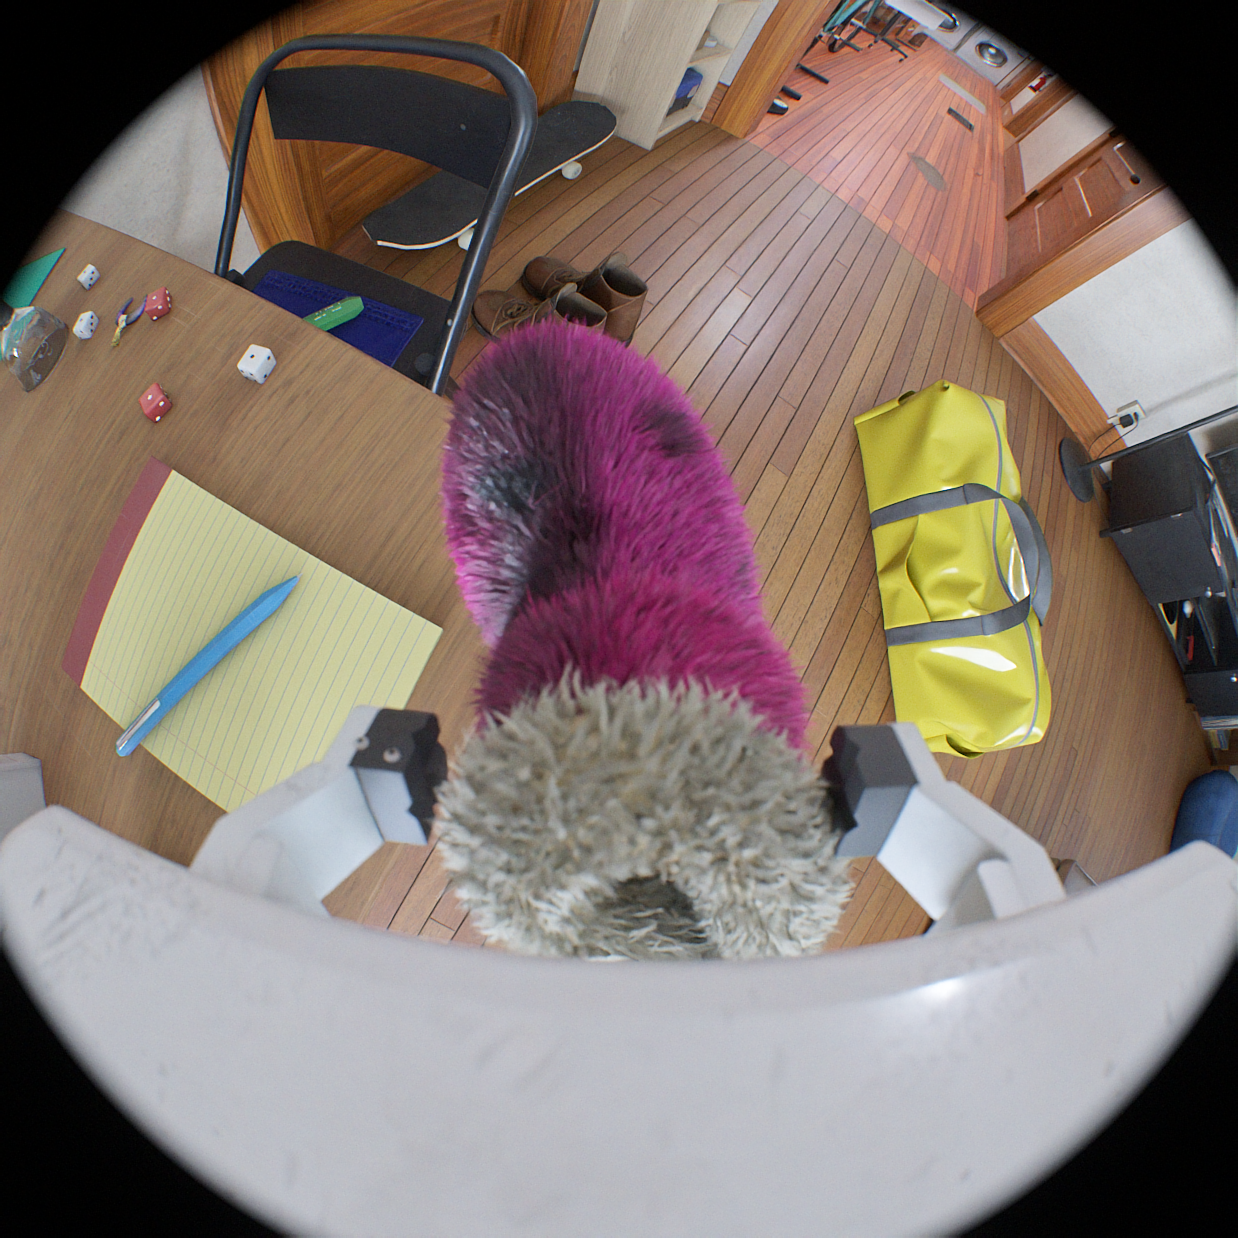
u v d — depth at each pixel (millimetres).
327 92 293
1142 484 1258
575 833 65
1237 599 1038
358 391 248
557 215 1103
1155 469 1201
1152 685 1542
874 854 83
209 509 217
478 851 72
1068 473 1440
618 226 1136
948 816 68
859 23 1366
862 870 1100
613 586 104
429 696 243
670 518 124
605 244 1121
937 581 965
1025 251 1440
